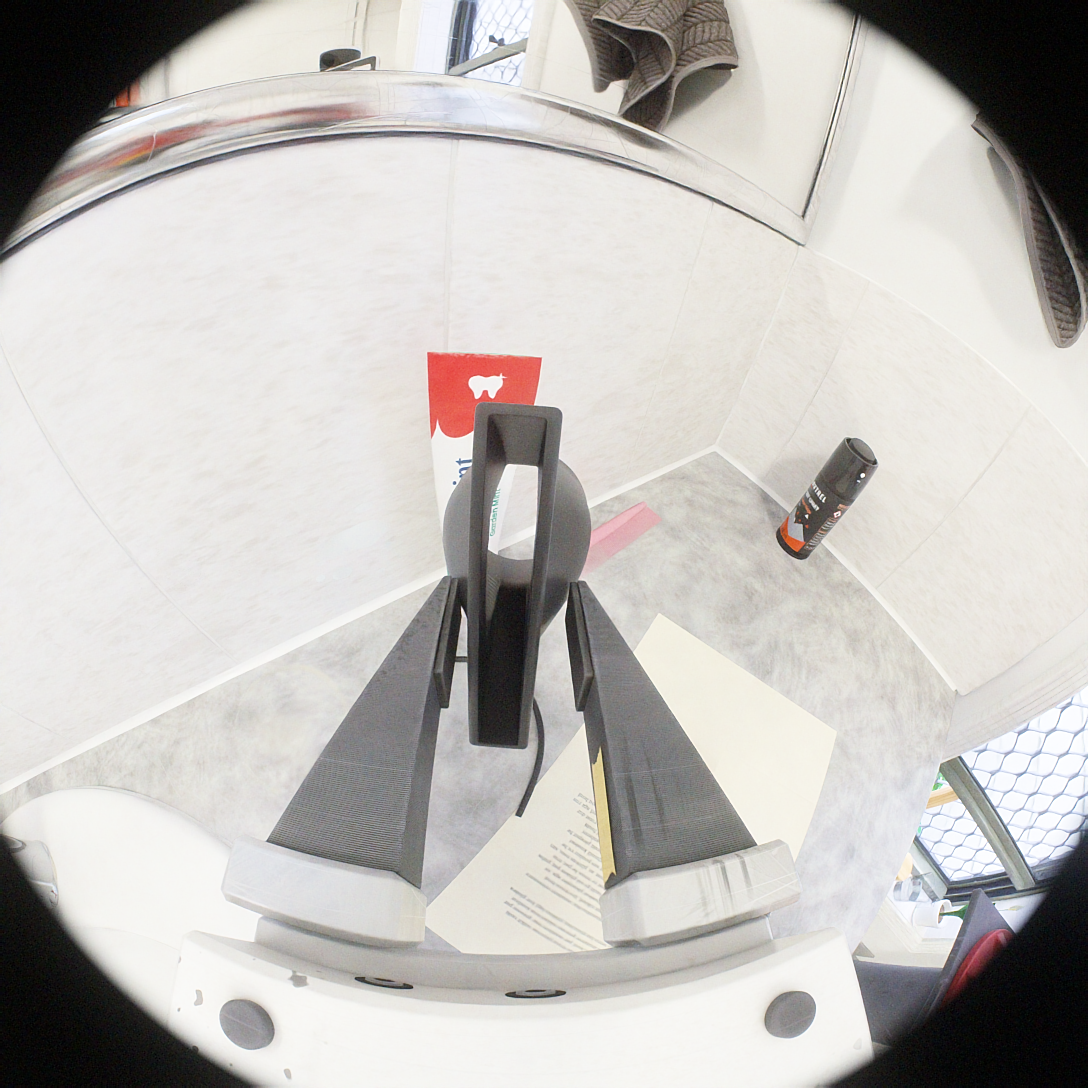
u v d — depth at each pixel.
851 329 0.291
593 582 0.340
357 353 0.158
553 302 0.203
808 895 0.171
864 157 0.174
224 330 0.109
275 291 0.113
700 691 0.283
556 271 0.188
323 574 0.241
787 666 0.304
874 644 0.328
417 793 0.058
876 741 0.255
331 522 0.218
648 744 0.065
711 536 0.397
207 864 0.132
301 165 0.082
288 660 0.253
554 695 0.271
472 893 0.175
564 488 0.102
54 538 0.091
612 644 0.087
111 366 0.081
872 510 0.352
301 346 0.138
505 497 0.231
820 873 0.182
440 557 0.312
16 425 0.055
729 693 0.284
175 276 0.080
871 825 0.203
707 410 0.423
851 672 0.304
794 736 0.260
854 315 0.282
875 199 0.195
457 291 0.166
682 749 0.063
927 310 0.216
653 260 0.217
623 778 0.059
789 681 0.295
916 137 0.116
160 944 0.107
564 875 0.189
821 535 0.362
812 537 0.367
